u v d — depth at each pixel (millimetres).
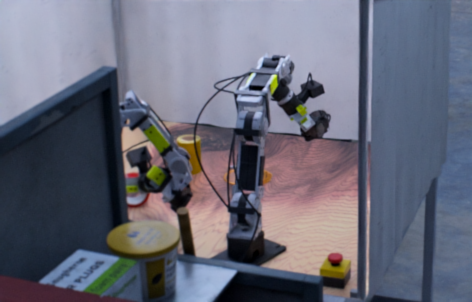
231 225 2733
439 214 4930
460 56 7501
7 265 1557
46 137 1639
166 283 1738
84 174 1773
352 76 3562
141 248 1700
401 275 4346
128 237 1738
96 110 1794
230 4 3593
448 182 5300
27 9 3159
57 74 3354
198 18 3648
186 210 1875
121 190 1879
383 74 2438
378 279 2618
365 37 2338
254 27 3594
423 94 3013
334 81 3579
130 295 1625
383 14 2383
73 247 1756
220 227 2954
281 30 3570
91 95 1737
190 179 2842
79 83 1725
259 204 2728
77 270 1607
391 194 2679
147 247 1704
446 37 3277
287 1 3529
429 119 3121
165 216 3018
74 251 1760
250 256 2728
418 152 3009
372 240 2527
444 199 5097
